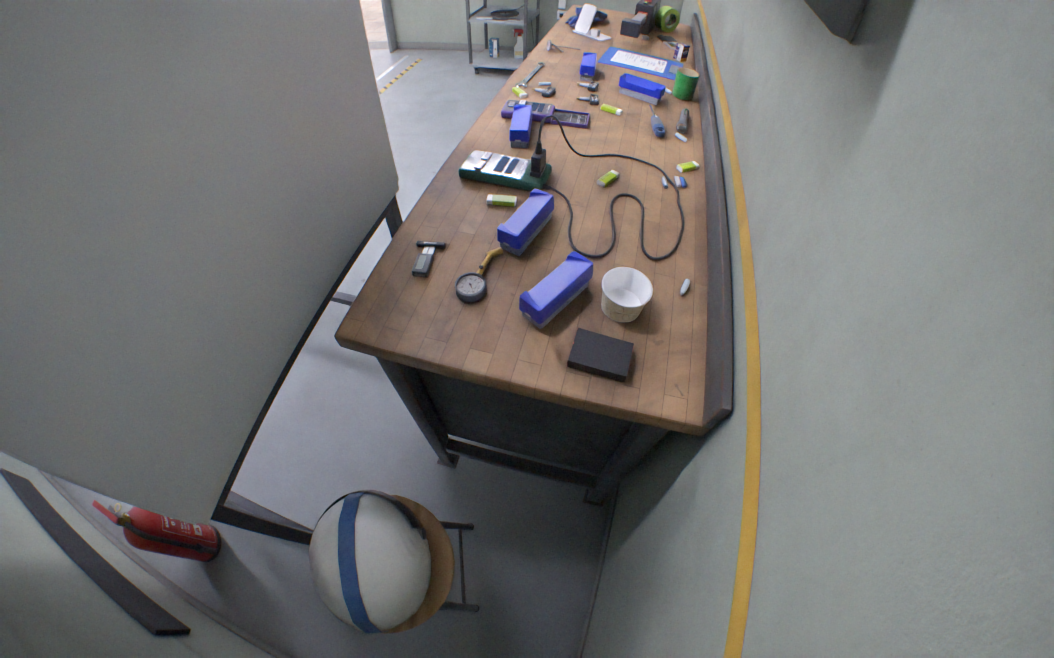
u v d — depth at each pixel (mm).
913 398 230
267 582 1194
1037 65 114
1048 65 105
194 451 554
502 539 1349
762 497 422
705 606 464
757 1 729
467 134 1070
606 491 1253
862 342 307
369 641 1130
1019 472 127
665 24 1707
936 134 222
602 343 698
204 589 1139
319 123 682
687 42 1645
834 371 344
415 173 2391
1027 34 114
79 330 329
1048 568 91
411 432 1543
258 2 431
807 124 471
